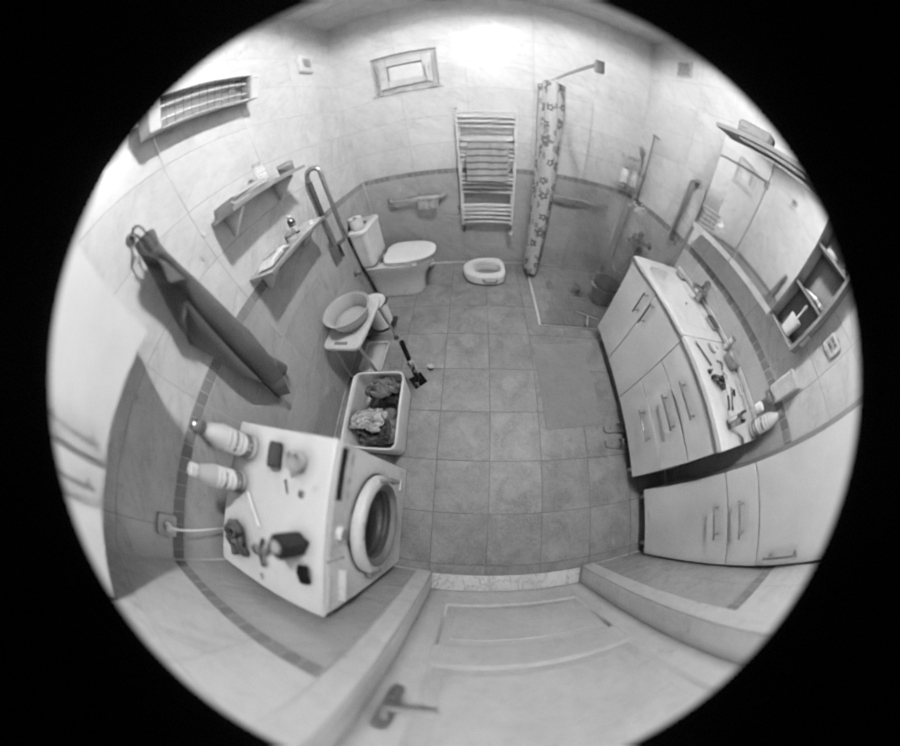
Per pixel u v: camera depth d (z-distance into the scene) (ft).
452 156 4.327
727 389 1.709
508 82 2.151
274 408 3.103
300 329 3.727
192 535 1.084
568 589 2.807
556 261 7.230
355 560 1.993
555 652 1.141
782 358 0.911
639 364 3.712
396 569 3.384
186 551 0.882
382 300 5.629
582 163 3.877
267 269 2.343
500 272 6.717
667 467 2.637
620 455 4.227
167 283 0.881
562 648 1.183
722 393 1.858
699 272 2.614
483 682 0.829
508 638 1.607
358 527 2.107
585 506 3.835
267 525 1.613
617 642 0.945
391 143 3.885
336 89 1.966
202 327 1.475
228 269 1.891
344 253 4.599
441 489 4.305
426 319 6.439
